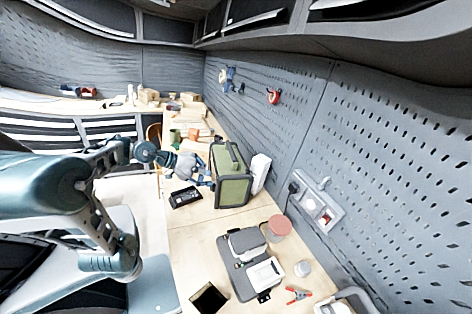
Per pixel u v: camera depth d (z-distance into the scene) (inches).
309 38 12.35
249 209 28.61
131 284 29.81
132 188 65.73
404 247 11.89
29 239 13.23
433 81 8.68
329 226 18.63
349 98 16.16
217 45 38.03
